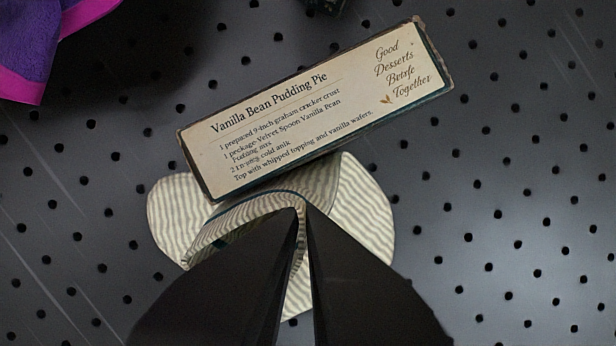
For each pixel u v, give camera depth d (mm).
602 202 249
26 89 137
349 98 149
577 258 250
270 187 162
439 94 150
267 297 84
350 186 235
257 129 146
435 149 241
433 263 245
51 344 233
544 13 241
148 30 228
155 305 69
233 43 231
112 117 229
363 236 230
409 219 242
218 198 146
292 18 233
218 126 146
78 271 232
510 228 246
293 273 130
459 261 246
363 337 63
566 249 252
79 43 226
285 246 105
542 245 248
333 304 73
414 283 244
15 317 231
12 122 226
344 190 235
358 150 239
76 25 145
